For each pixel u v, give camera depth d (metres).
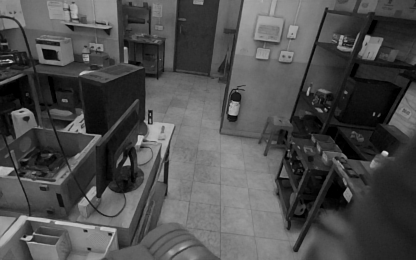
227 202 2.376
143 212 1.210
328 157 1.994
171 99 4.447
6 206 1.137
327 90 3.130
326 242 0.089
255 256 1.902
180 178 2.608
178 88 4.982
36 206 1.122
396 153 0.070
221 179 2.665
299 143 2.190
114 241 0.939
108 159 0.963
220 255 1.879
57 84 3.287
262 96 3.235
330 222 0.098
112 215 1.020
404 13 1.865
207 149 3.149
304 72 3.041
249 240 2.024
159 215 2.151
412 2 1.824
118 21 2.897
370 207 0.075
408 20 1.830
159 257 0.341
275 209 2.361
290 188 2.434
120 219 1.007
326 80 3.069
